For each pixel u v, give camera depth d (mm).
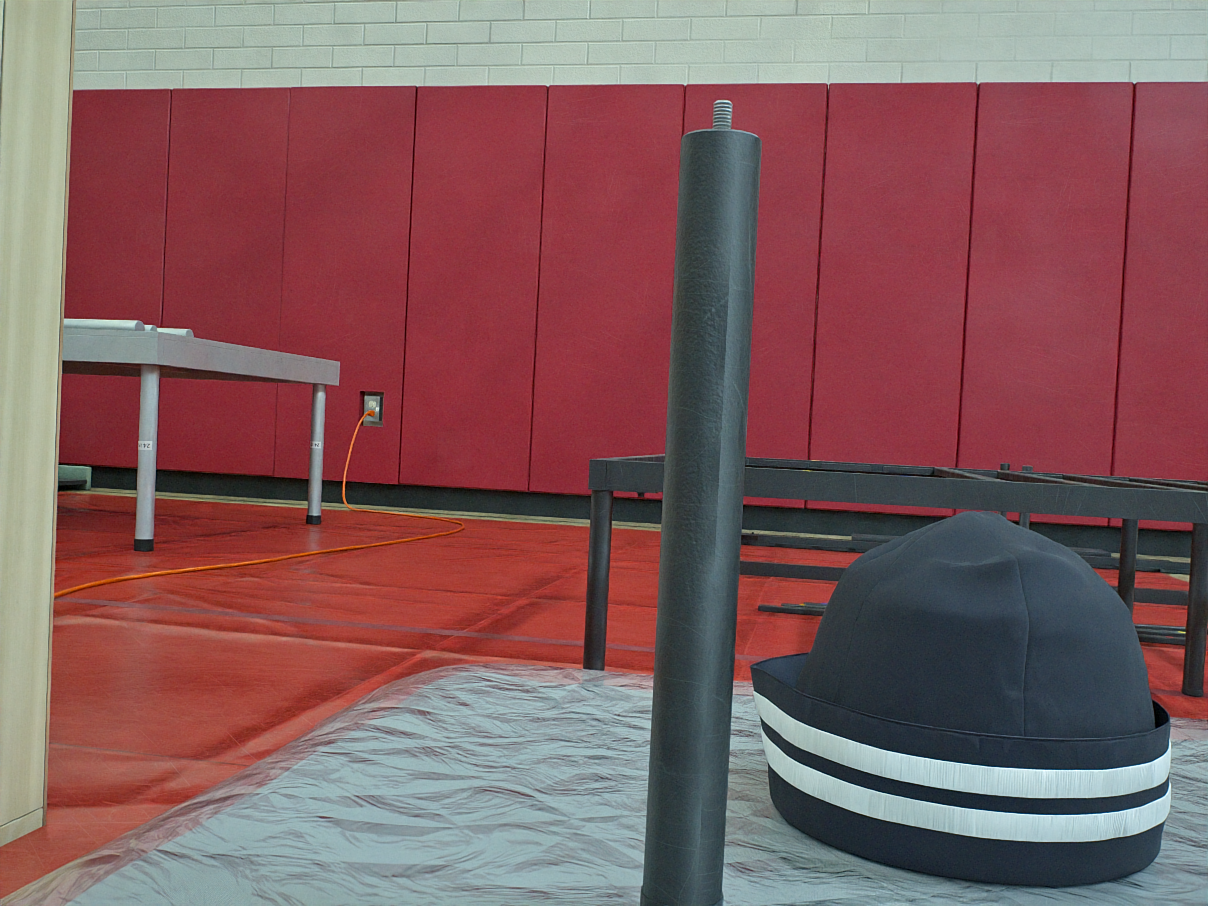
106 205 5653
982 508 1567
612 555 3778
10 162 1005
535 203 5249
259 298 5510
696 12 5157
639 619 2503
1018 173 4857
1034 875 525
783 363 5054
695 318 451
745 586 3152
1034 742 520
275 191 5485
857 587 598
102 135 5650
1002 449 4889
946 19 4958
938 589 558
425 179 5345
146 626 2136
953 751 527
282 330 5491
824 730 571
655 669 466
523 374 5274
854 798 552
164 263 5613
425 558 3434
